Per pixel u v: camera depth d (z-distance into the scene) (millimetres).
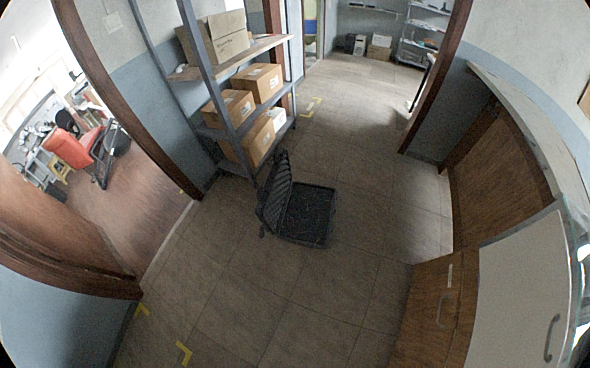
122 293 662
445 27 2002
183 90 828
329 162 1420
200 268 969
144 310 765
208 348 684
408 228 1058
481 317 270
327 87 2186
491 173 655
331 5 2306
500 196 554
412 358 426
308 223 1006
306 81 2318
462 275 448
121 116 552
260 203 739
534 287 146
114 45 381
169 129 838
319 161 1430
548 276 117
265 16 930
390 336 693
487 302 279
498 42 434
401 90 2168
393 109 1863
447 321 388
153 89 658
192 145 1042
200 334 729
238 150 936
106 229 1102
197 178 1175
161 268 952
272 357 675
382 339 690
